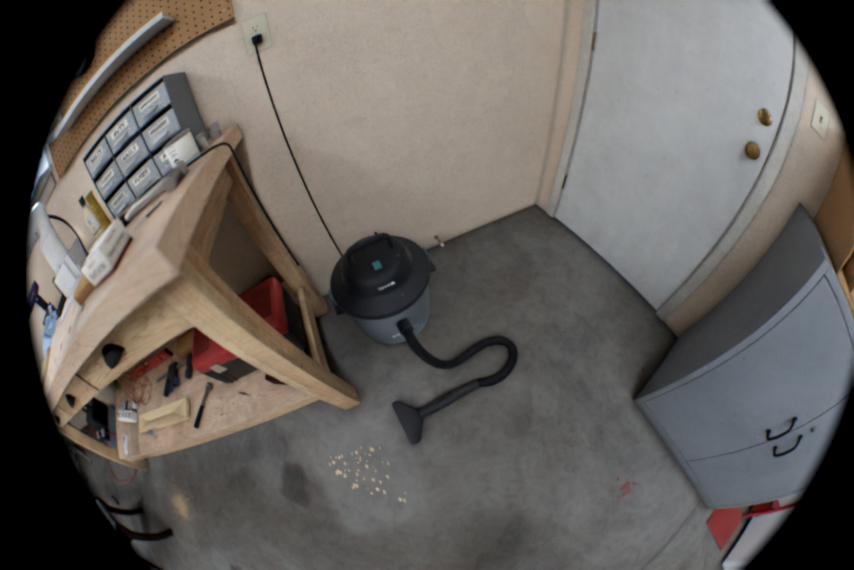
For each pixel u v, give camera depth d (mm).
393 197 1003
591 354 919
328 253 1015
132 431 348
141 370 543
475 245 1337
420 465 699
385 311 720
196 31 202
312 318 867
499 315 1067
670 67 461
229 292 335
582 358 913
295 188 749
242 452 651
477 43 673
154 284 160
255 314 405
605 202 1076
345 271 726
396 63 624
